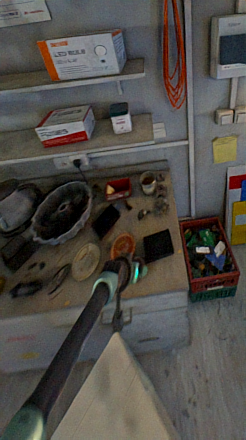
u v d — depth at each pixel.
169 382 0.859
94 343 0.761
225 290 1.047
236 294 1.096
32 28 0.657
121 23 0.675
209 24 0.703
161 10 0.667
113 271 0.396
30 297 0.593
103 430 0.403
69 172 0.988
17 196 0.773
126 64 0.660
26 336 0.692
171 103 0.804
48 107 0.804
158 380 0.866
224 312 1.037
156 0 0.651
